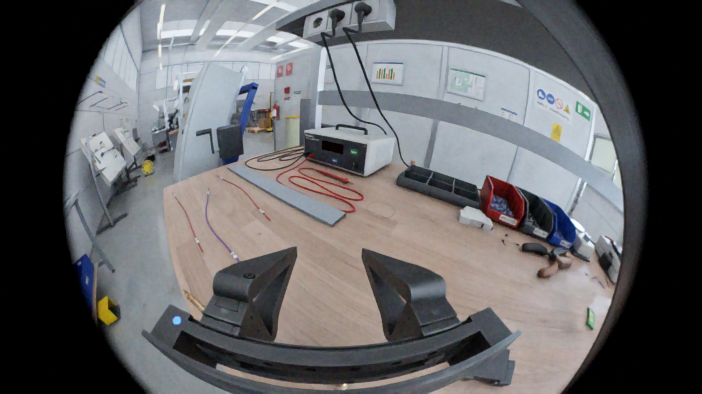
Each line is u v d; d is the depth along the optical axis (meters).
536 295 0.146
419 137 1.998
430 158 2.009
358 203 0.376
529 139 0.343
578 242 0.193
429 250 0.261
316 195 0.389
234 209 0.301
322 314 0.157
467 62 1.317
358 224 0.311
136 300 0.341
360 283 0.201
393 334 0.073
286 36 8.007
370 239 0.278
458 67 1.402
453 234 0.301
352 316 0.158
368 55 1.881
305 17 0.325
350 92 0.624
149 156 2.696
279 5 3.815
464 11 0.188
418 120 1.924
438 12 0.231
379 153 0.515
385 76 1.898
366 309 0.168
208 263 0.177
